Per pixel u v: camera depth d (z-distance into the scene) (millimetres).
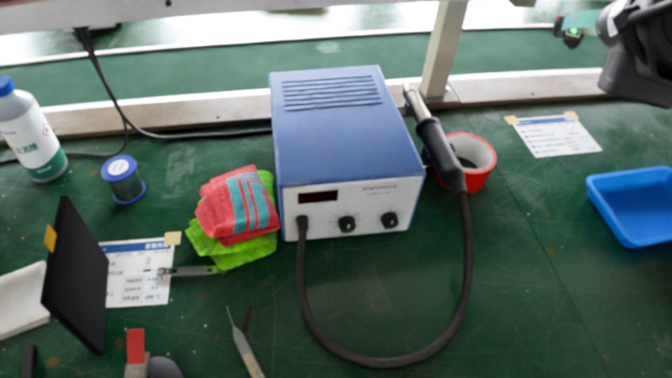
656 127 750
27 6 413
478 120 774
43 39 1063
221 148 734
